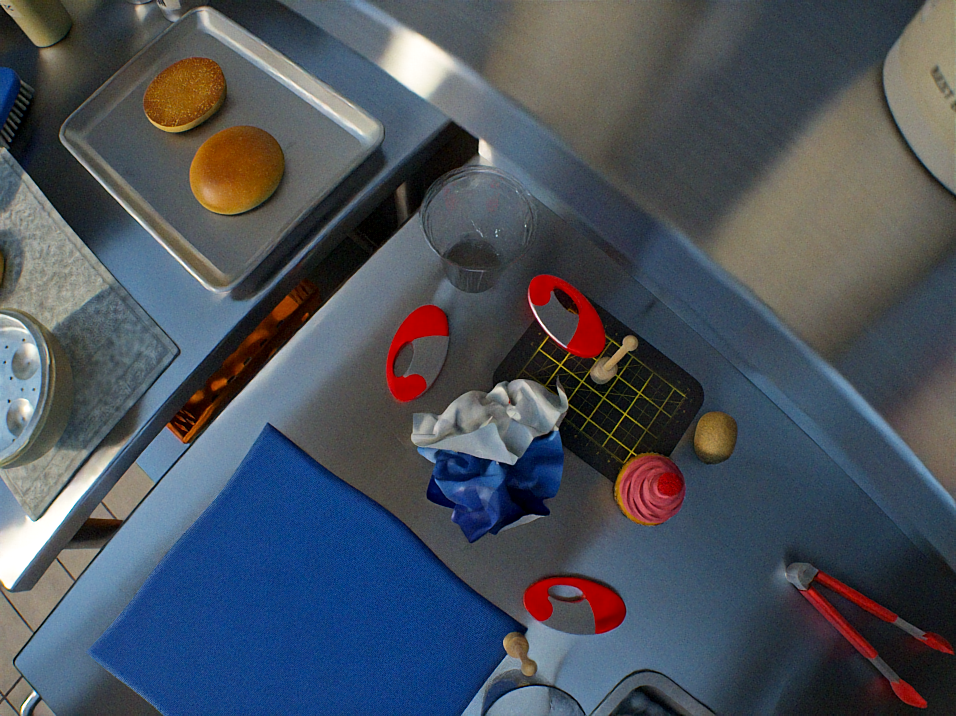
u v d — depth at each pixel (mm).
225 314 593
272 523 561
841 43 160
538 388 563
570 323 607
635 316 625
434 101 168
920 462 132
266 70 655
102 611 531
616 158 144
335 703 529
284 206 619
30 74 649
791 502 592
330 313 609
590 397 602
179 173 622
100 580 538
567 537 575
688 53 153
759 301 138
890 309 140
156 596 538
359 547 561
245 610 542
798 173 147
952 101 128
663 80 150
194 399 1237
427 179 931
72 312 580
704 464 596
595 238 625
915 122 144
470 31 150
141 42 663
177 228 608
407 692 535
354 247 1332
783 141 149
